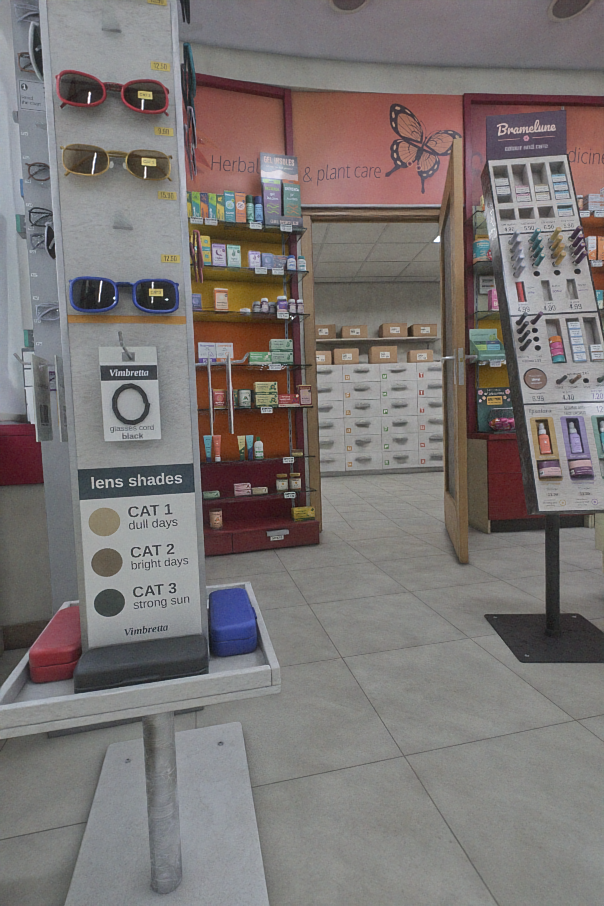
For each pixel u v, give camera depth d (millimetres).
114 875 758
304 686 1318
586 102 3066
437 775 973
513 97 3023
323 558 2542
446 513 3050
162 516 638
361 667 1408
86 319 605
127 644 624
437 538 2872
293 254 2958
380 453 6223
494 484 2894
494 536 2870
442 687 1288
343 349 6203
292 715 1190
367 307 6651
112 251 608
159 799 715
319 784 960
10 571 1604
